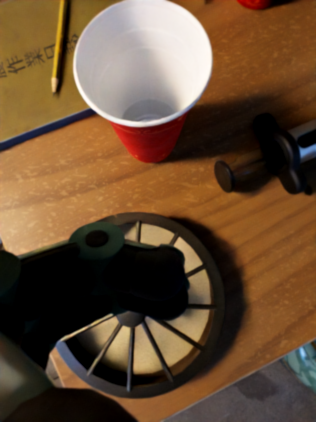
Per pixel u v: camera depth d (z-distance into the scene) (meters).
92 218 0.234
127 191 0.236
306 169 0.233
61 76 0.240
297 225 0.227
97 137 0.244
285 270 0.222
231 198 0.232
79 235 0.051
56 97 0.237
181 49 0.154
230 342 0.216
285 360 0.640
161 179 0.236
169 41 0.155
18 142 0.244
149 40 0.159
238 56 0.250
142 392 0.188
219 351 0.215
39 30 0.247
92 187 0.237
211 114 0.243
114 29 0.148
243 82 0.246
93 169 0.240
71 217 0.234
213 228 0.229
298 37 0.250
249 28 0.253
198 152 0.238
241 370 0.213
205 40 0.134
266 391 0.720
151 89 0.204
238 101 0.244
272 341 0.215
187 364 0.204
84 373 0.190
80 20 0.247
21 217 0.236
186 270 0.219
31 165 0.242
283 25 0.252
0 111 0.237
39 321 0.053
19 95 0.239
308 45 0.249
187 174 0.236
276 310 0.218
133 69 0.180
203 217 0.230
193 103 0.129
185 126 0.242
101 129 0.244
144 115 0.238
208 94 0.246
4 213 0.237
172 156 0.239
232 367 0.213
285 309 0.218
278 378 0.723
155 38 0.157
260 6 0.251
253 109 0.242
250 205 0.230
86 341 0.214
